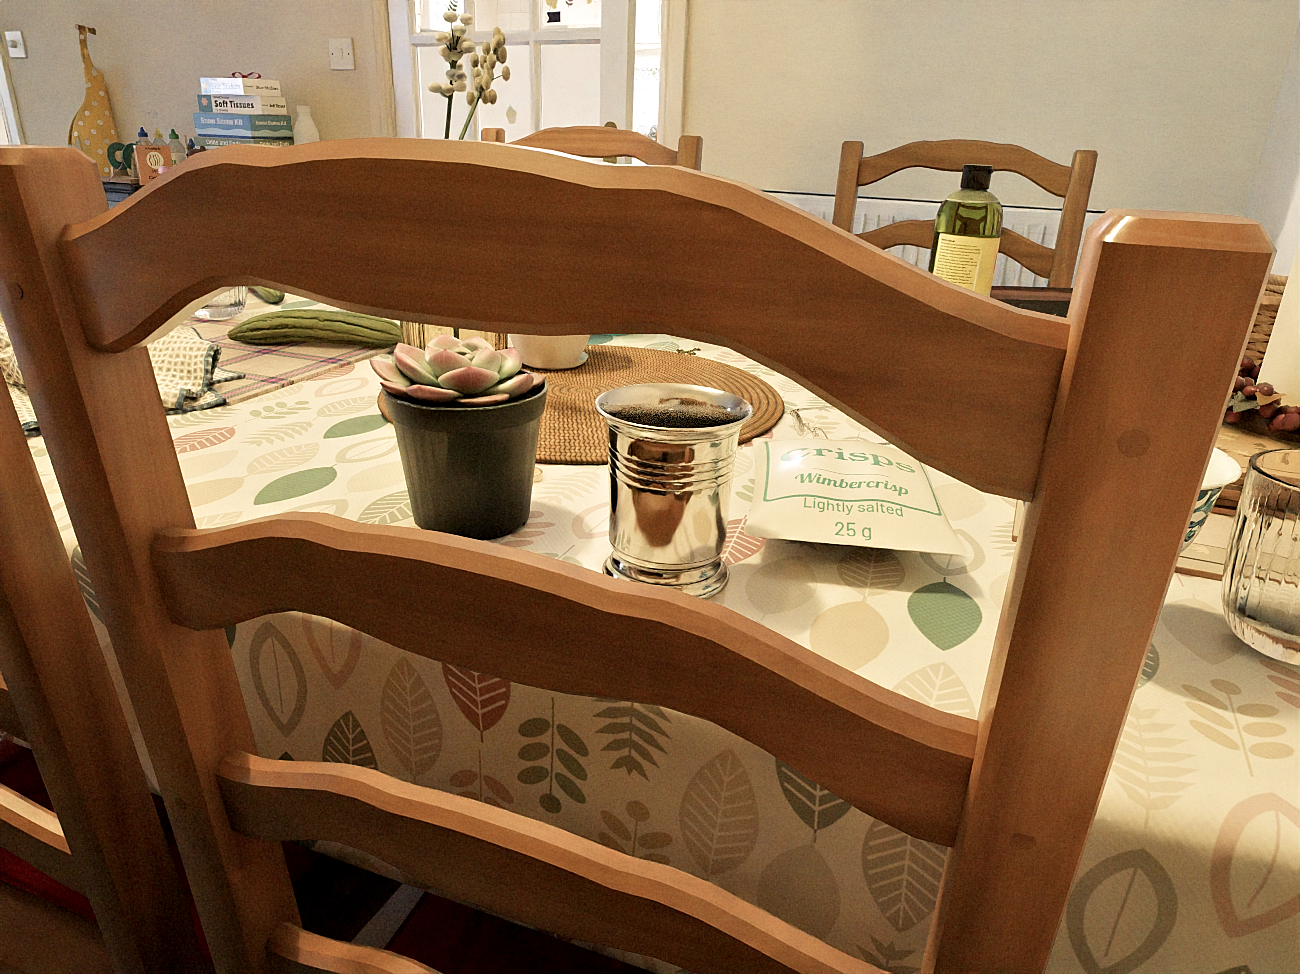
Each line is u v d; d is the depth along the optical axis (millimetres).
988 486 224
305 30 2653
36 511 431
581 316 233
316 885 716
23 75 3176
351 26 2587
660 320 227
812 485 534
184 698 401
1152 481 202
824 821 401
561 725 438
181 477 380
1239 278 179
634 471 455
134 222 285
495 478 523
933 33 2007
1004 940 276
